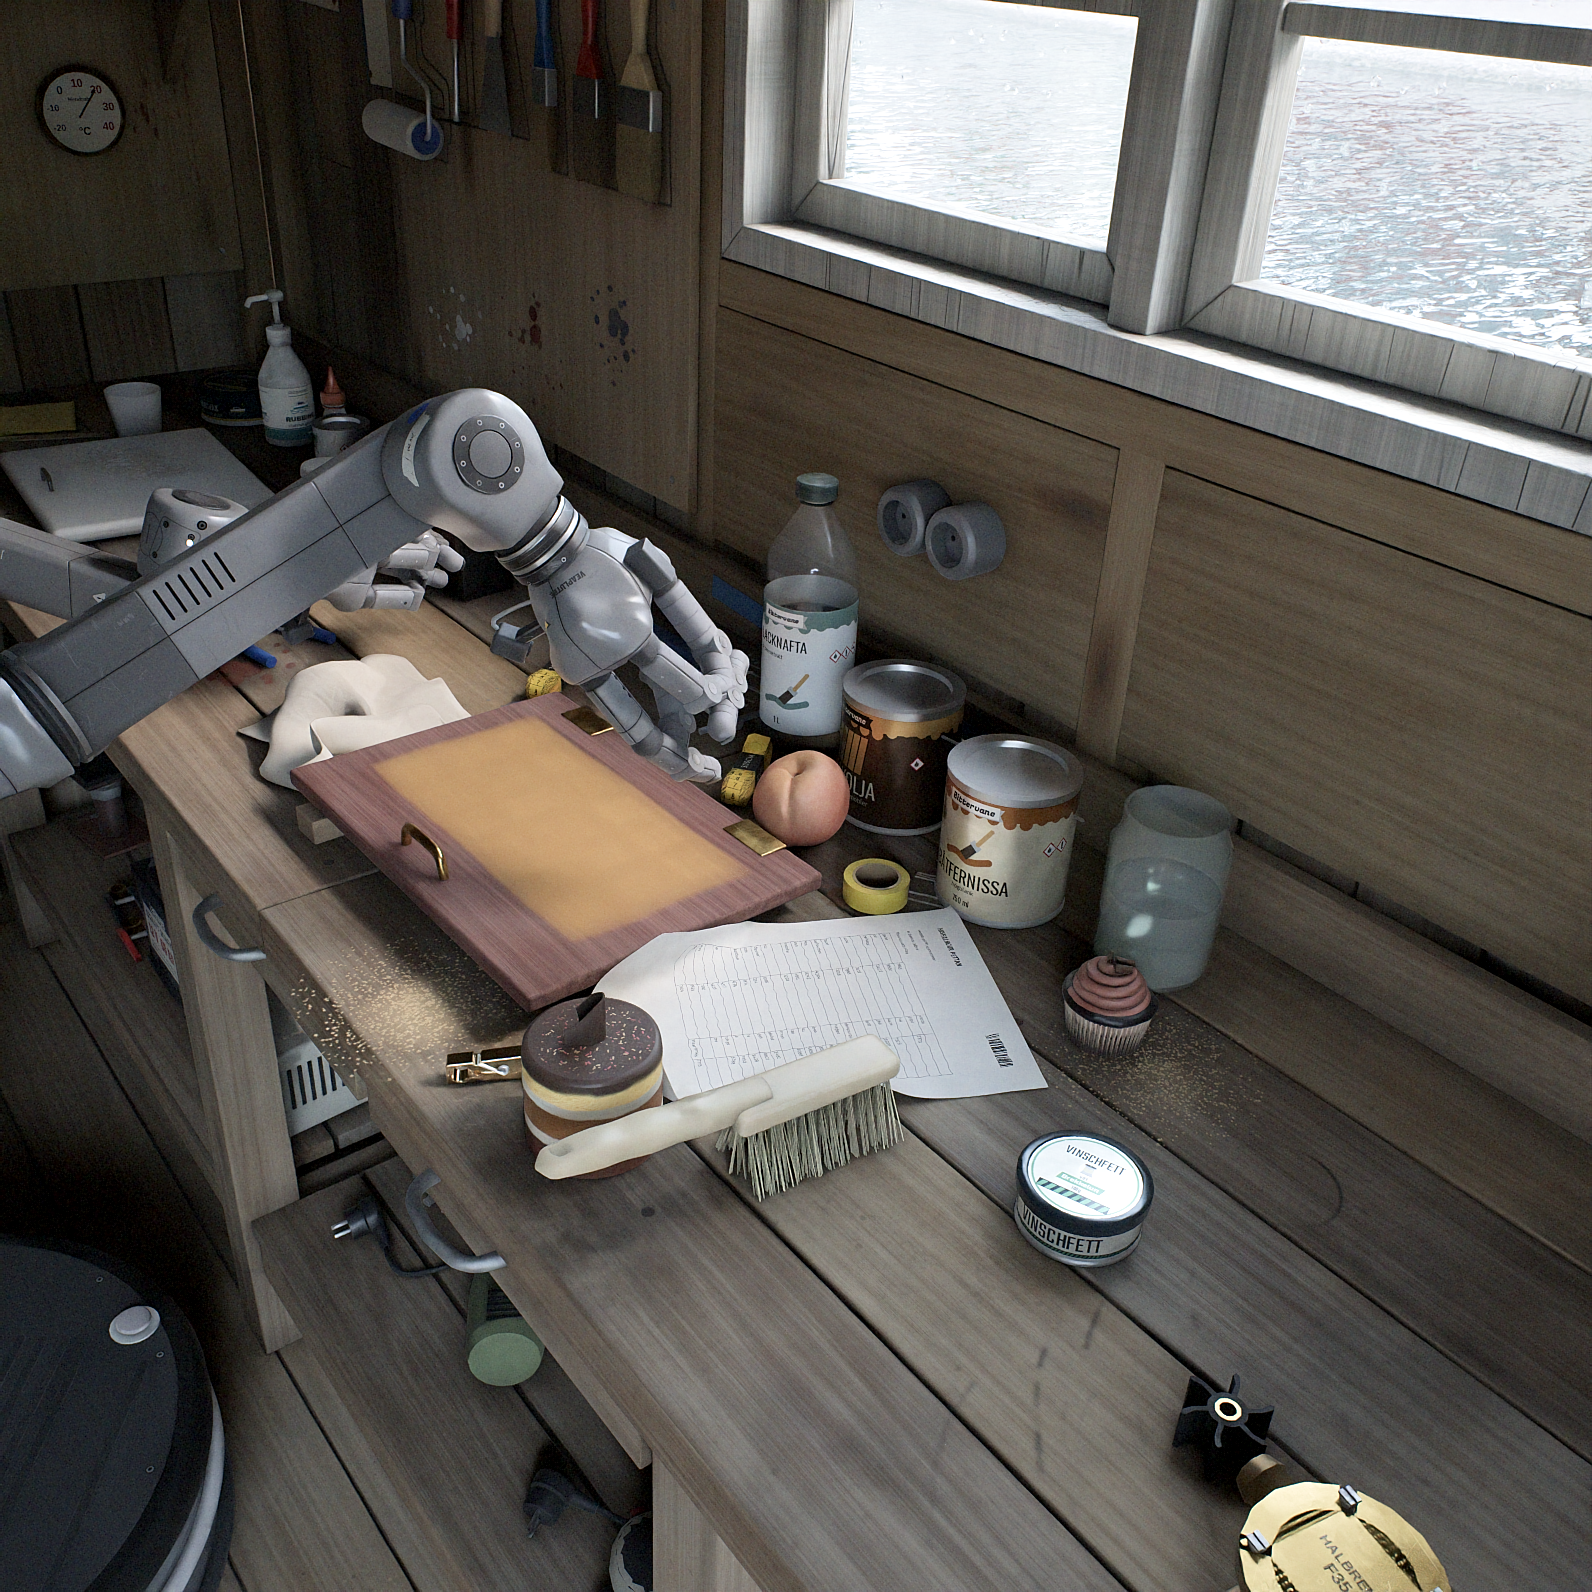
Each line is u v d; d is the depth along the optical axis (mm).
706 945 1125
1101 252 1204
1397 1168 973
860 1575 720
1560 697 953
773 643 1354
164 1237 2018
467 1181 942
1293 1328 858
